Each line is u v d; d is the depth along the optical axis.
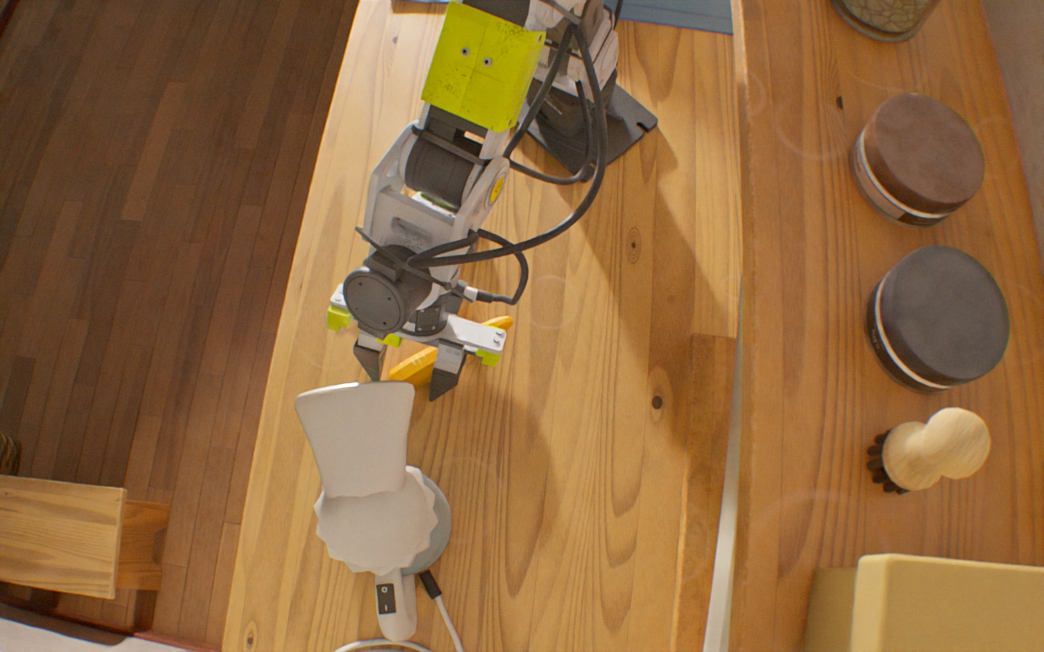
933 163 0.347
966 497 0.327
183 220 1.757
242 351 1.653
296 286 0.751
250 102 1.862
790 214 0.374
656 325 0.736
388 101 0.819
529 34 0.456
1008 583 0.239
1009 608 0.236
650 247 0.762
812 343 0.352
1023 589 0.238
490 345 0.639
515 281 0.751
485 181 0.507
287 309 0.743
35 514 1.271
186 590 1.490
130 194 1.783
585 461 0.695
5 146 1.843
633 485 0.688
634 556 0.668
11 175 1.813
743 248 0.385
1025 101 0.385
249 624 0.650
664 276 0.752
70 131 1.851
